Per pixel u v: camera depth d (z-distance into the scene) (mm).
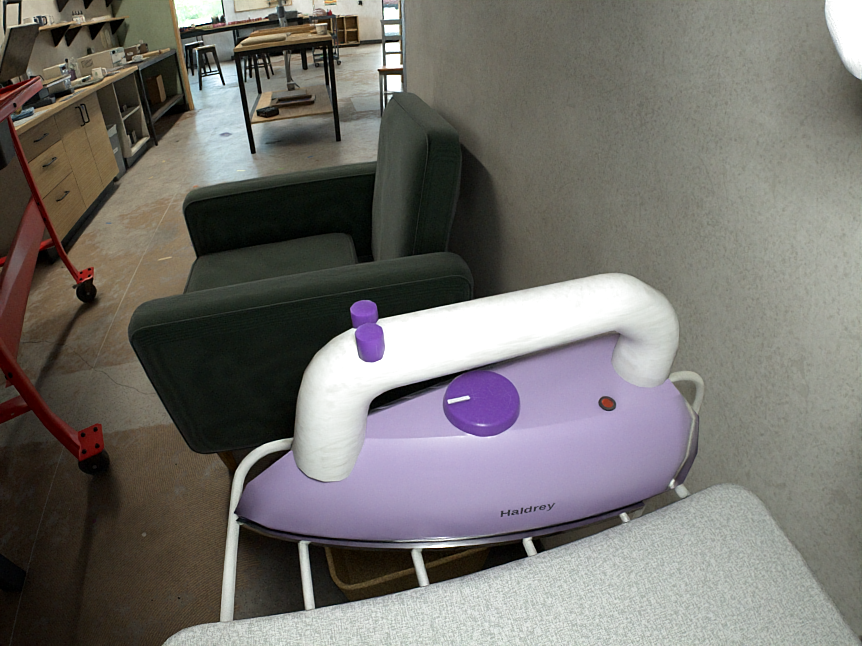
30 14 2545
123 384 1489
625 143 497
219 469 1237
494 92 837
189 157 3512
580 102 568
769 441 352
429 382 1119
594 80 525
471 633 197
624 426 233
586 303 204
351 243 1436
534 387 252
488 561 1041
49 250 2172
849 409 269
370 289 931
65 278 2070
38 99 2277
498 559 1044
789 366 325
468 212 1139
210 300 884
